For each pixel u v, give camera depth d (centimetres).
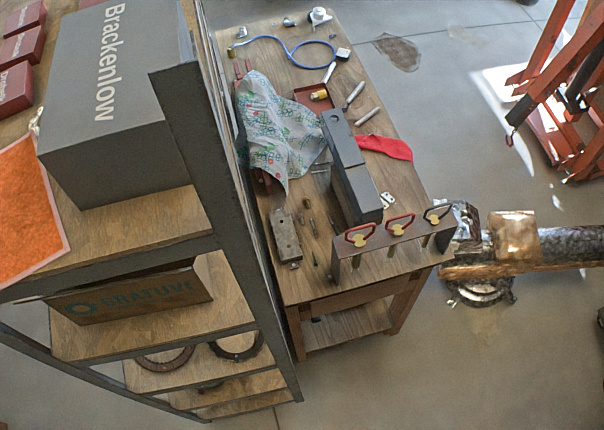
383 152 148.1
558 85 206.8
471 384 193.6
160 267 89.7
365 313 198.7
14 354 213.0
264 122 145.5
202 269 81.2
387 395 195.2
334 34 176.9
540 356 195.8
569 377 188.6
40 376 206.9
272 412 195.3
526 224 181.5
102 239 52.7
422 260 129.8
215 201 47.5
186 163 41.2
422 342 205.8
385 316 197.3
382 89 281.9
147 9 55.1
